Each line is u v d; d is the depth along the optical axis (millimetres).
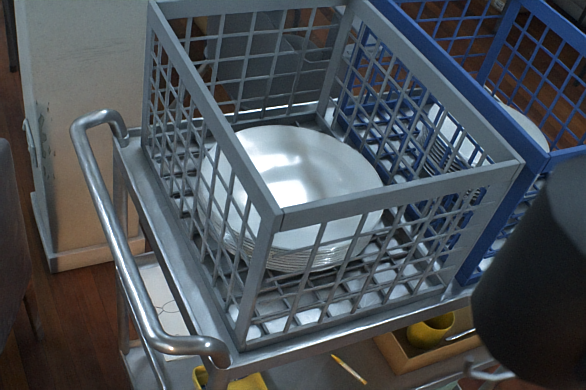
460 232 846
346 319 839
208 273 843
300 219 618
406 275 924
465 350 1248
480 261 879
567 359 239
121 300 1319
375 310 855
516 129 765
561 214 221
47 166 1507
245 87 1542
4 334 1268
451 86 799
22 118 2209
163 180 944
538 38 3311
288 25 2930
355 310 832
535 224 232
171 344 696
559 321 229
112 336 1689
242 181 652
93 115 930
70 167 1541
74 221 1689
